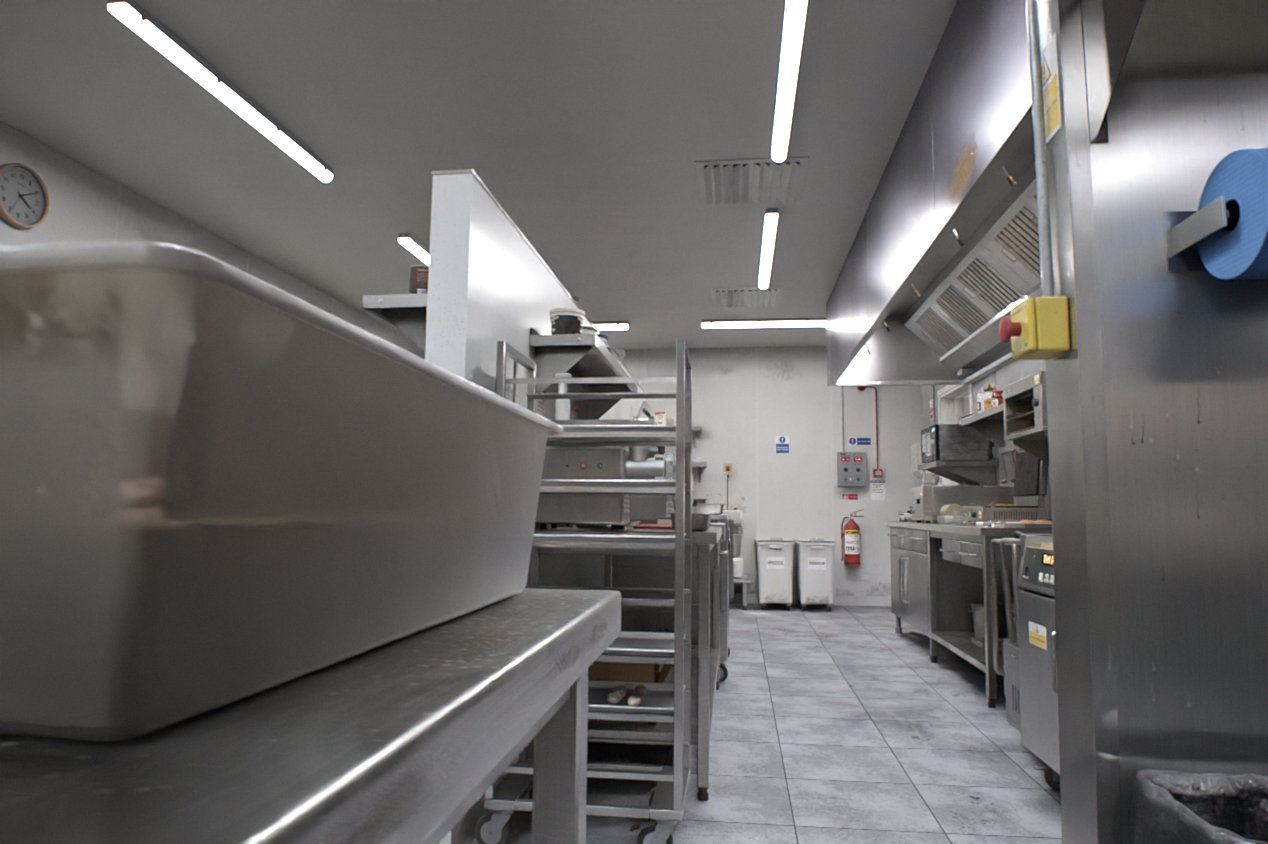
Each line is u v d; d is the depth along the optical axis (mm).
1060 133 1180
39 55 3140
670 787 2371
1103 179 1147
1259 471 1080
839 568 8413
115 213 4404
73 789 207
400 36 3024
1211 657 1063
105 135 3841
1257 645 1057
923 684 4538
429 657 403
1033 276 4519
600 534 2437
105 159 4112
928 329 6461
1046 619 2640
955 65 2798
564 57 3162
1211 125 1136
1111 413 1112
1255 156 967
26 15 2876
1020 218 4184
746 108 3552
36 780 213
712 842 2347
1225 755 1048
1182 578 1078
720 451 8699
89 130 3788
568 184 4416
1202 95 1142
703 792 2689
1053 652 2489
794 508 8536
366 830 230
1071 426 1150
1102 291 1131
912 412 8486
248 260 5637
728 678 4670
